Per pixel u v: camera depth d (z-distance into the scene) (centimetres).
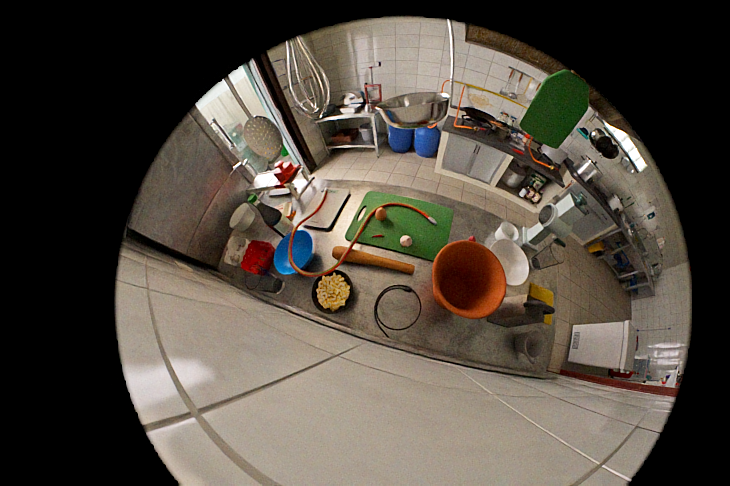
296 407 7.5
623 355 54.2
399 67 49.4
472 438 8.9
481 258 40.0
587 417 9.7
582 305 143.1
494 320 49.3
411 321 52.7
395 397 14.2
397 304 53.4
